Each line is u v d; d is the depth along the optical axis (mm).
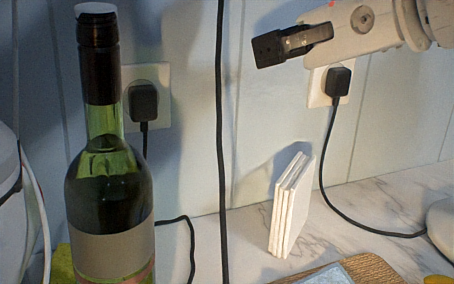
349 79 633
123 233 313
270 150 666
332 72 624
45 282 284
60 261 505
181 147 595
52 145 516
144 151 543
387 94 727
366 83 696
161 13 509
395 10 324
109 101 292
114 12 275
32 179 335
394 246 618
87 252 317
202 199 647
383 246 617
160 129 570
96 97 288
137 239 325
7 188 288
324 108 679
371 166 784
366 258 586
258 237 617
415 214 693
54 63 480
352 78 668
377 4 326
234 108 606
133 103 504
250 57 584
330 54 363
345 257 591
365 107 717
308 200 633
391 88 725
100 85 285
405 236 632
